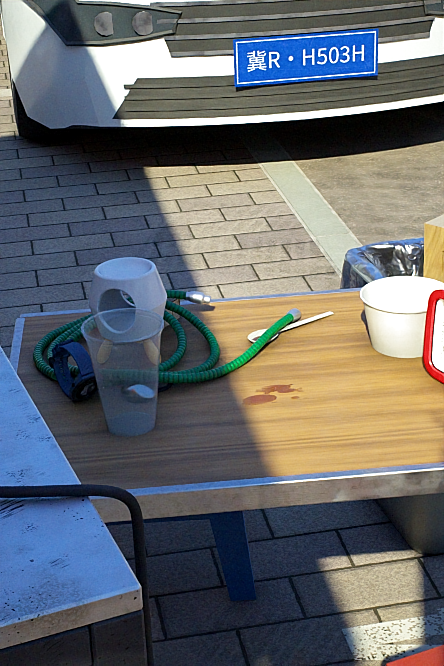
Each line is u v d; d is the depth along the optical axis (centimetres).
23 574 66.2
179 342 161.8
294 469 135.7
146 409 150.0
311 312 173.8
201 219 366.0
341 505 228.6
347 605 202.4
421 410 146.5
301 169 404.7
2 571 66.5
